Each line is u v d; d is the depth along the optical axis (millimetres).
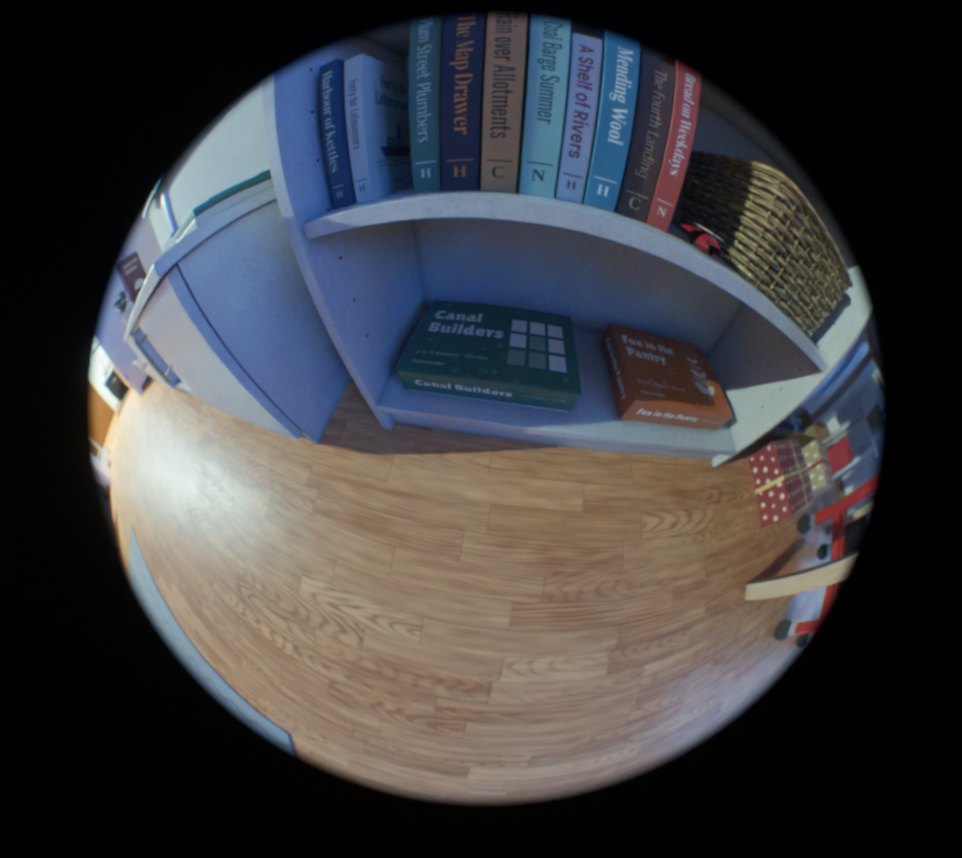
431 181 151
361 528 352
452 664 230
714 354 445
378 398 391
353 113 75
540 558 340
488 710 172
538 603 296
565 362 374
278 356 294
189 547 215
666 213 132
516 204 131
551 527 369
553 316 444
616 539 351
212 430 420
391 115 108
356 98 60
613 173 117
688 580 284
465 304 455
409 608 284
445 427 457
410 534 355
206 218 91
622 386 384
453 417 381
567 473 423
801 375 169
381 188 167
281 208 114
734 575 259
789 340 193
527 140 107
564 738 112
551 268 415
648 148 86
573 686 195
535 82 56
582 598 297
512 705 179
